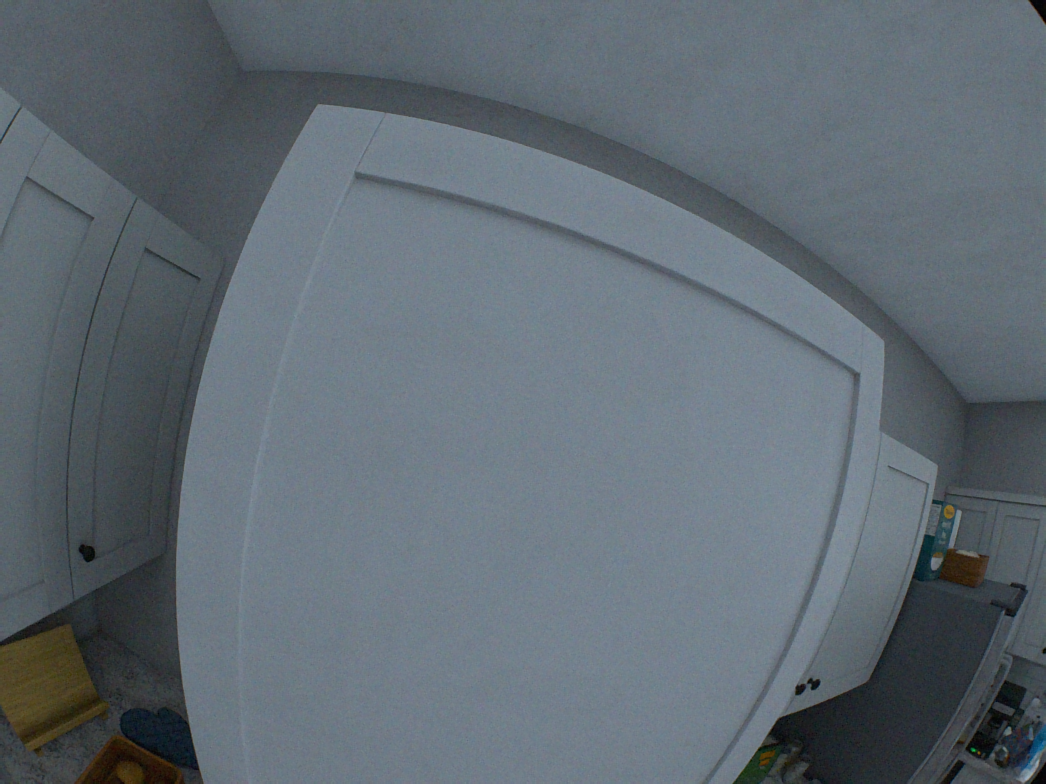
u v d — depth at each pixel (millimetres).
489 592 231
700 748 253
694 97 654
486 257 239
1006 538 659
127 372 518
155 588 687
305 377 221
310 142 217
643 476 248
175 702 582
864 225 750
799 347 275
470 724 225
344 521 221
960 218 456
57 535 336
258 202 770
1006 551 632
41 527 298
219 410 205
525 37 626
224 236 755
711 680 254
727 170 849
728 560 258
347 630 217
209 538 200
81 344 378
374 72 800
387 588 222
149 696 540
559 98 803
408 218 233
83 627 548
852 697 665
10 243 187
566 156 882
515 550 235
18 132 122
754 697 263
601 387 246
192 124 692
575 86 747
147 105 499
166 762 349
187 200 737
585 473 243
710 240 257
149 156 598
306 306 222
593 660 240
